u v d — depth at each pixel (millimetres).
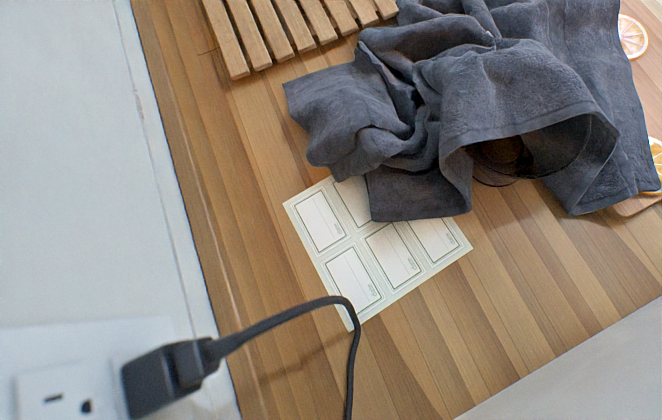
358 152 348
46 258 156
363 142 332
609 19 402
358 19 451
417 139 336
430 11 398
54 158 185
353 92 360
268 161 393
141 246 217
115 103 259
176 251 249
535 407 238
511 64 303
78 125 212
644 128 372
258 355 256
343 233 362
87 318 162
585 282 342
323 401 311
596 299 337
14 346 123
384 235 360
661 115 387
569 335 326
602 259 349
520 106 310
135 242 214
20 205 156
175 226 261
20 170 163
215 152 355
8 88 177
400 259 352
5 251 141
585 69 387
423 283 345
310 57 442
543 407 233
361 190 378
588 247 354
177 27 419
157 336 188
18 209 154
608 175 351
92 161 210
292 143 401
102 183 210
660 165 362
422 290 342
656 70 407
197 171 297
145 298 201
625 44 417
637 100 383
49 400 124
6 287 135
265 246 360
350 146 347
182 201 287
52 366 132
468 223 365
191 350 160
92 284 172
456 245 356
